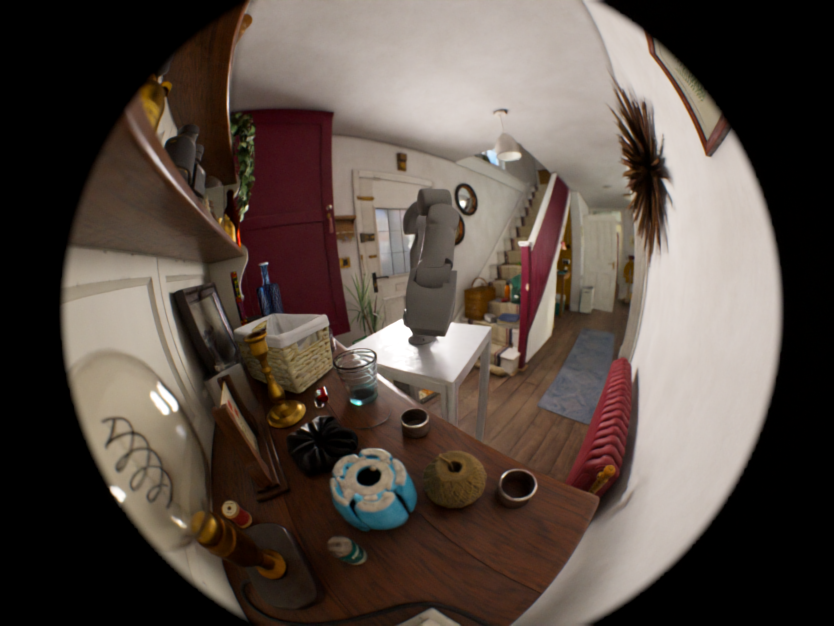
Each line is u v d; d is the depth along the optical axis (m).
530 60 0.497
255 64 0.305
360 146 1.500
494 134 1.510
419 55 0.569
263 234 0.976
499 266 2.827
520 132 1.405
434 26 0.346
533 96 0.843
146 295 0.138
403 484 0.149
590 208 4.151
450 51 0.533
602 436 0.519
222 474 0.166
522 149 3.788
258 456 0.185
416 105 1.082
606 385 0.867
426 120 1.303
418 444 0.277
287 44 0.275
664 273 0.540
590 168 1.868
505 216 3.168
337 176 1.452
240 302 0.492
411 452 0.263
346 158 1.455
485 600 0.053
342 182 1.492
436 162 2.077
